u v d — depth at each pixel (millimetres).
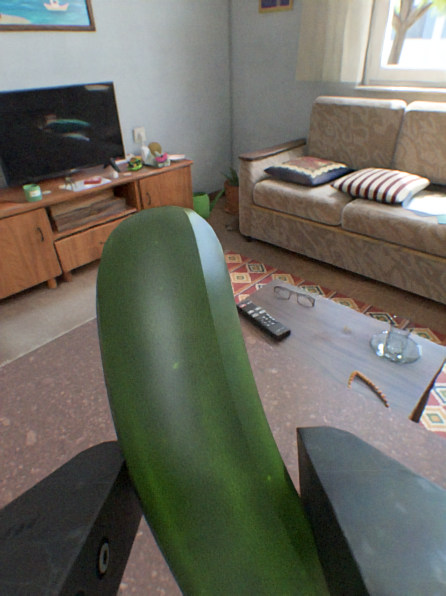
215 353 101
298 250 2306
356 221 1939
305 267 2294
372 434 472
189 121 2863
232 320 112
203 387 97
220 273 116
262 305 1051
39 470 443
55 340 647
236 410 98
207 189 3274
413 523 71
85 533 75
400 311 1887
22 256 1907
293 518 96
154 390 96
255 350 611
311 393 531
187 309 103
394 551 65
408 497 79
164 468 92
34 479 434
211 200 3357
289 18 2482
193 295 105
